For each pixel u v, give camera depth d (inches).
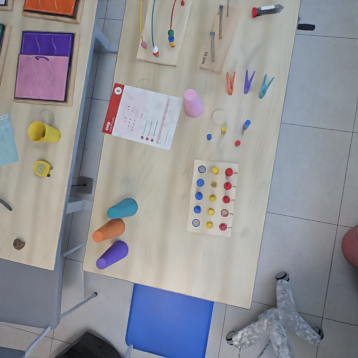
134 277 40.50
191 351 49.89
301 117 65.15
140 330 51.47
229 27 38.55
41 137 38.98
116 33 72.79
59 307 55.06
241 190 38.46
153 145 40.53
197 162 38.43
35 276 55.03
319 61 64.84
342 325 62.70
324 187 63.99
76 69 40.04
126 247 40.26
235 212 38.51
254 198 38.16
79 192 73.28
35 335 74.21
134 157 40.95
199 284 39.03
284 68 37.97
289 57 37.91
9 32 41.65
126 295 70.62
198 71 39.80
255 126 38.38
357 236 54.89
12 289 55.77
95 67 73.46
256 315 65.62
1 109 41.91
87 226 72.70
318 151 64.39
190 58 40.02
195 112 37.72
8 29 41.38
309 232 64.26
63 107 40.34
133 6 41.56
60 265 54.66
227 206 37.66
